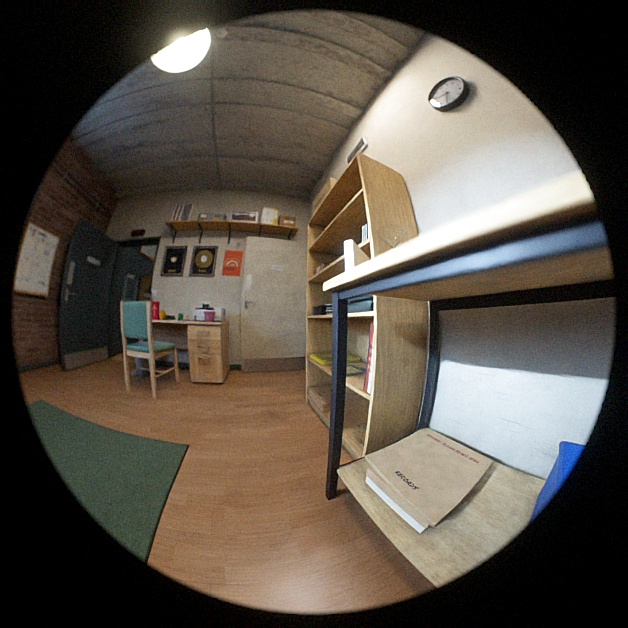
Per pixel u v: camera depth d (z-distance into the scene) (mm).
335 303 502
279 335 2464
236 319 2409
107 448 296
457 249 164
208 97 685
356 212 898
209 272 2280
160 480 330
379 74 527
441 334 687
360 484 374
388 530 179
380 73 513
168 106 567
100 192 995
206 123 1031
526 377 276
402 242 725
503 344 391
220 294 2342
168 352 1384
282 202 2744
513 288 294
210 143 1327
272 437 908
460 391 543
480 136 281
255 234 2561
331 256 1601
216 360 1701
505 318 391
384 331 646
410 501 215
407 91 492
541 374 221
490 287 327
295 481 553
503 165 257
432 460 338
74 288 806
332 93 867
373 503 285
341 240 1294
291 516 351
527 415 228
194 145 1267
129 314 1014
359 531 269
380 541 208
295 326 2554
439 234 166
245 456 690
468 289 385
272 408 1315
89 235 916
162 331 1841
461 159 433
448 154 487
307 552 193
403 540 135
